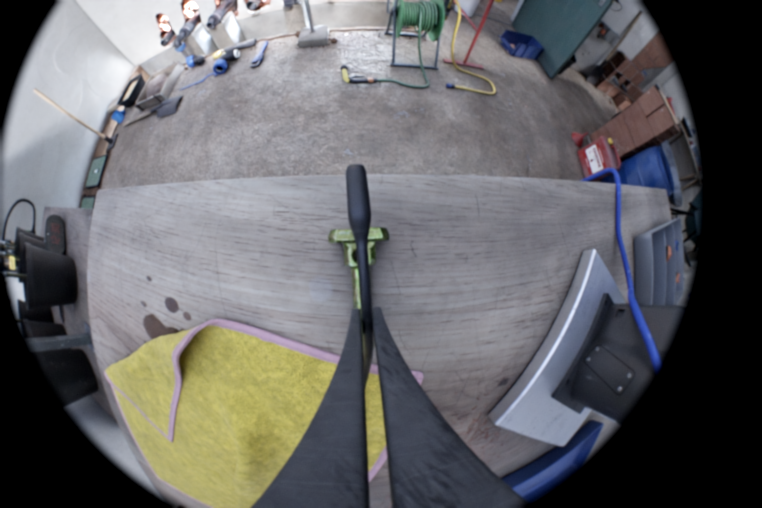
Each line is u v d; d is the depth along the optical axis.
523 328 0.097
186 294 0.114
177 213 0.130
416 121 1.097
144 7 0.965
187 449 0.067
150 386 0.084
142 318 0.107
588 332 0.073
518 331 0.097
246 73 1.285
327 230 0.122
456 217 0.120
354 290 0.103
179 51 1.373
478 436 0.074
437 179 0.127
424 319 0.106
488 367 0.092
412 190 0.126
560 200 0.118
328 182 0.130
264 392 0.093
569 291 0.096
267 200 0.129
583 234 0.109
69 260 0.224
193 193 0.133
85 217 0.271
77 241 0.255
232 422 0.076
